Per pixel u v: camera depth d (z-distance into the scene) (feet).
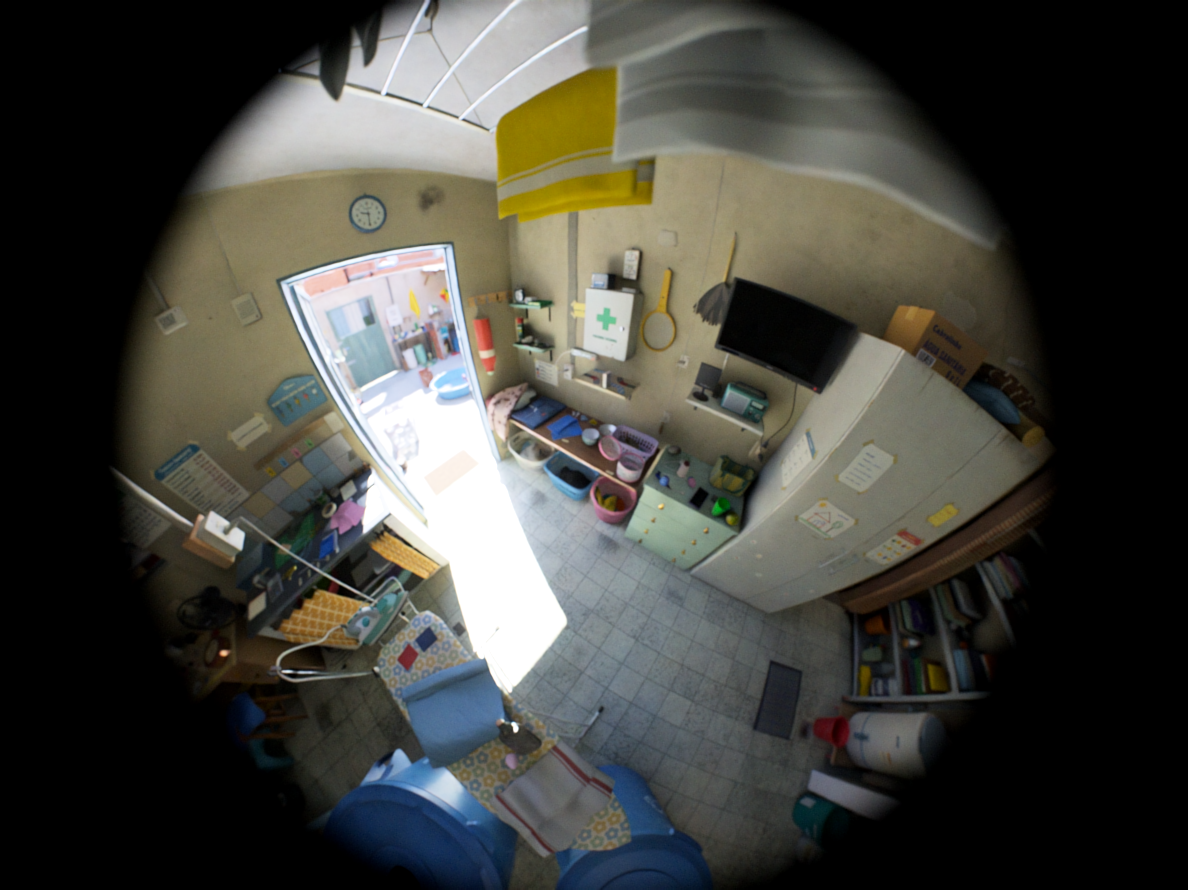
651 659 3.548
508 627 3.969
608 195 0.978
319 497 2.587
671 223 2.399
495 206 3.295
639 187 0.984
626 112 0.373
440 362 15.121
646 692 3.000
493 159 2.032
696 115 0.284
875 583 2.729
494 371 5.876
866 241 0.963
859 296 1.387
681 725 2.367
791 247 1.663
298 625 1.436
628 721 2.546
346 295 8.330
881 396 1.097
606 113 0.571
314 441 2.487
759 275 2.164
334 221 1.323
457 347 16.220
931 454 0.809
